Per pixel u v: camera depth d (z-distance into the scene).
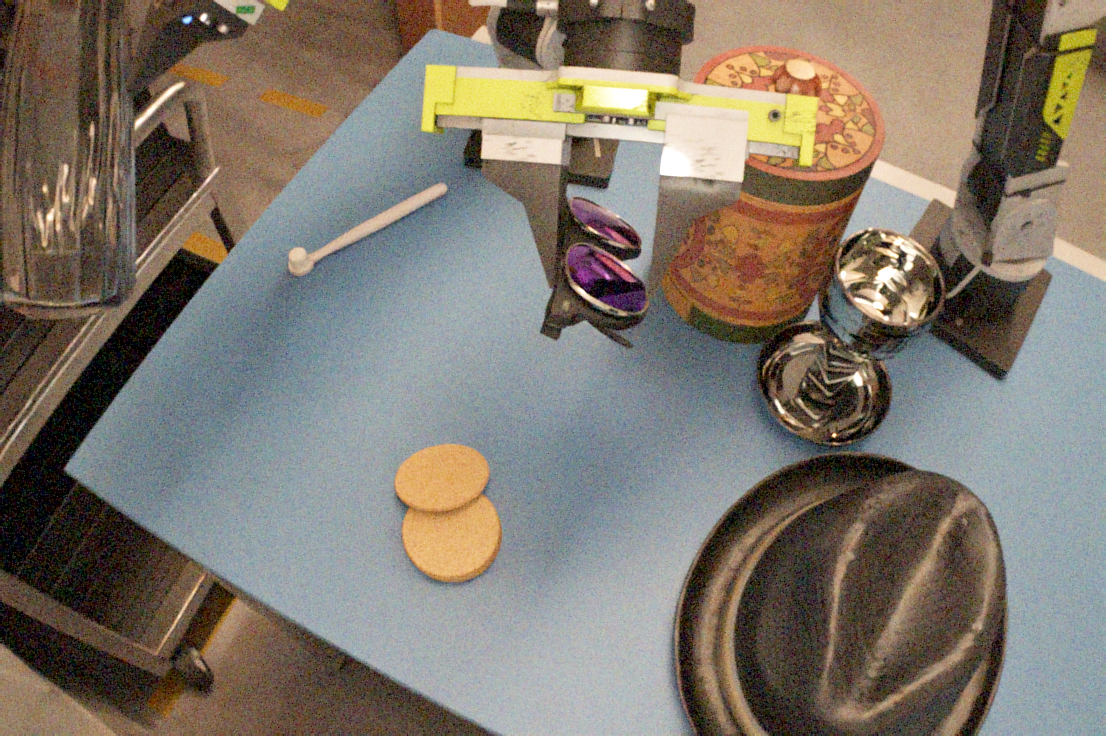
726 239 0.568
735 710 0.500
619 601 0.556
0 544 0.889
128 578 1.086
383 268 0.704
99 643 0.995
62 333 0.790
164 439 0.617
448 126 0.383
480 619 0.549
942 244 0.650
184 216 0.885
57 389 0.783
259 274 0.701
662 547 0.576
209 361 0.655
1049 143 0.483
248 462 0.608
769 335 0.656
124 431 0.620
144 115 0.717
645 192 0.750
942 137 2.058
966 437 0.619
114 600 1.067
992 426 0.624
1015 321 0.660
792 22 2.305
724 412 0.632
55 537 0.903
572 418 0.629
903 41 2.282
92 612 1.019
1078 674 0.515
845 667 0.425
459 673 0.529
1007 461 0.608
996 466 0.605
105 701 1.197
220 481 0.600
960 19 2.370
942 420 0.627
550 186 0.371
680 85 0.353
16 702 0.603
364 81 2.143
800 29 2.287
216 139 2.037
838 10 2.352
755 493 0.583
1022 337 0.652
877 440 0.619
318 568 0.566
